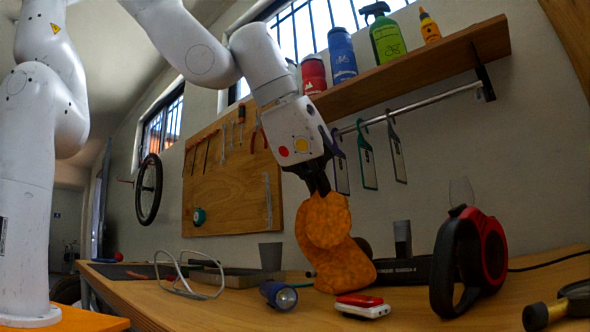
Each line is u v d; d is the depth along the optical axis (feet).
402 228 1.471
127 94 8.034
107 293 1.422
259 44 1.350
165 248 5.119
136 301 1.123
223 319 0.919
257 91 1.417
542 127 1.486
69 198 21.136
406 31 2.391
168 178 5.525
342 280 1.311
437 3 2.191
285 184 3.131
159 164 5.262
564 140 1.357
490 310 0.642
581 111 1.272
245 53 1.365
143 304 1.077
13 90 0.719
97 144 11.738
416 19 2.330
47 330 0.602
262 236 3.235
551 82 1.453
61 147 1.044
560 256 1.002
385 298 1.092
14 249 0.631
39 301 0.673
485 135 1.787
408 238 1.449
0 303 0.525
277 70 1.384
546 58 1.484
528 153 1.542
